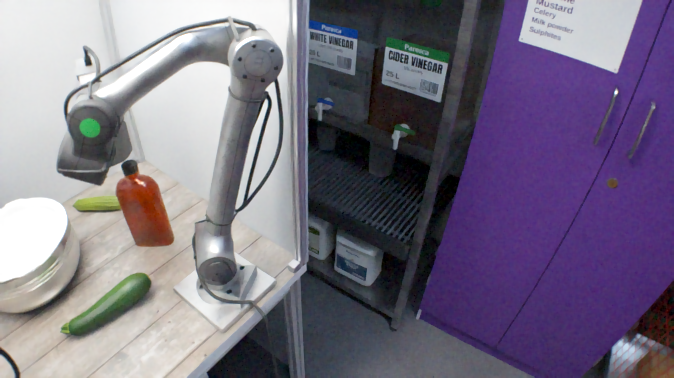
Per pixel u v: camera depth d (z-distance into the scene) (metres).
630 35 0.666
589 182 0.879
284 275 0.759
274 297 0.727
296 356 0.991
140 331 0.624
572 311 1.088
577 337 1.121
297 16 0.473
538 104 0.869
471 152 1.045
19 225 0.651
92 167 0.450
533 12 0.767
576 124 0.834
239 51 0.429
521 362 1.372
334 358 1.432
